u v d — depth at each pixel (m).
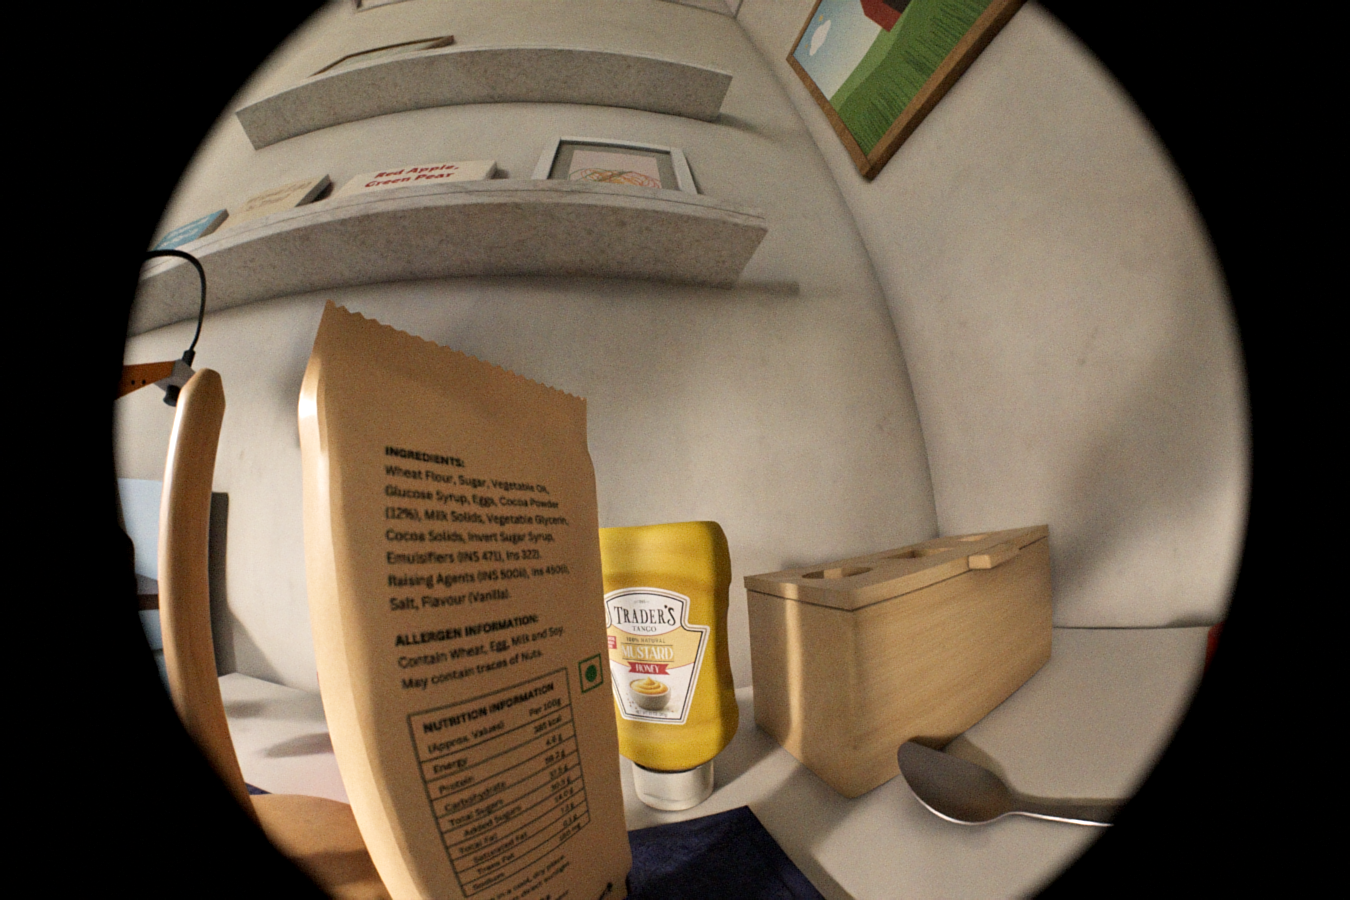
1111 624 0.176
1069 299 0.225
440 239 0.269
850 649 0.137
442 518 0.055
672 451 0.339
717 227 0.307
